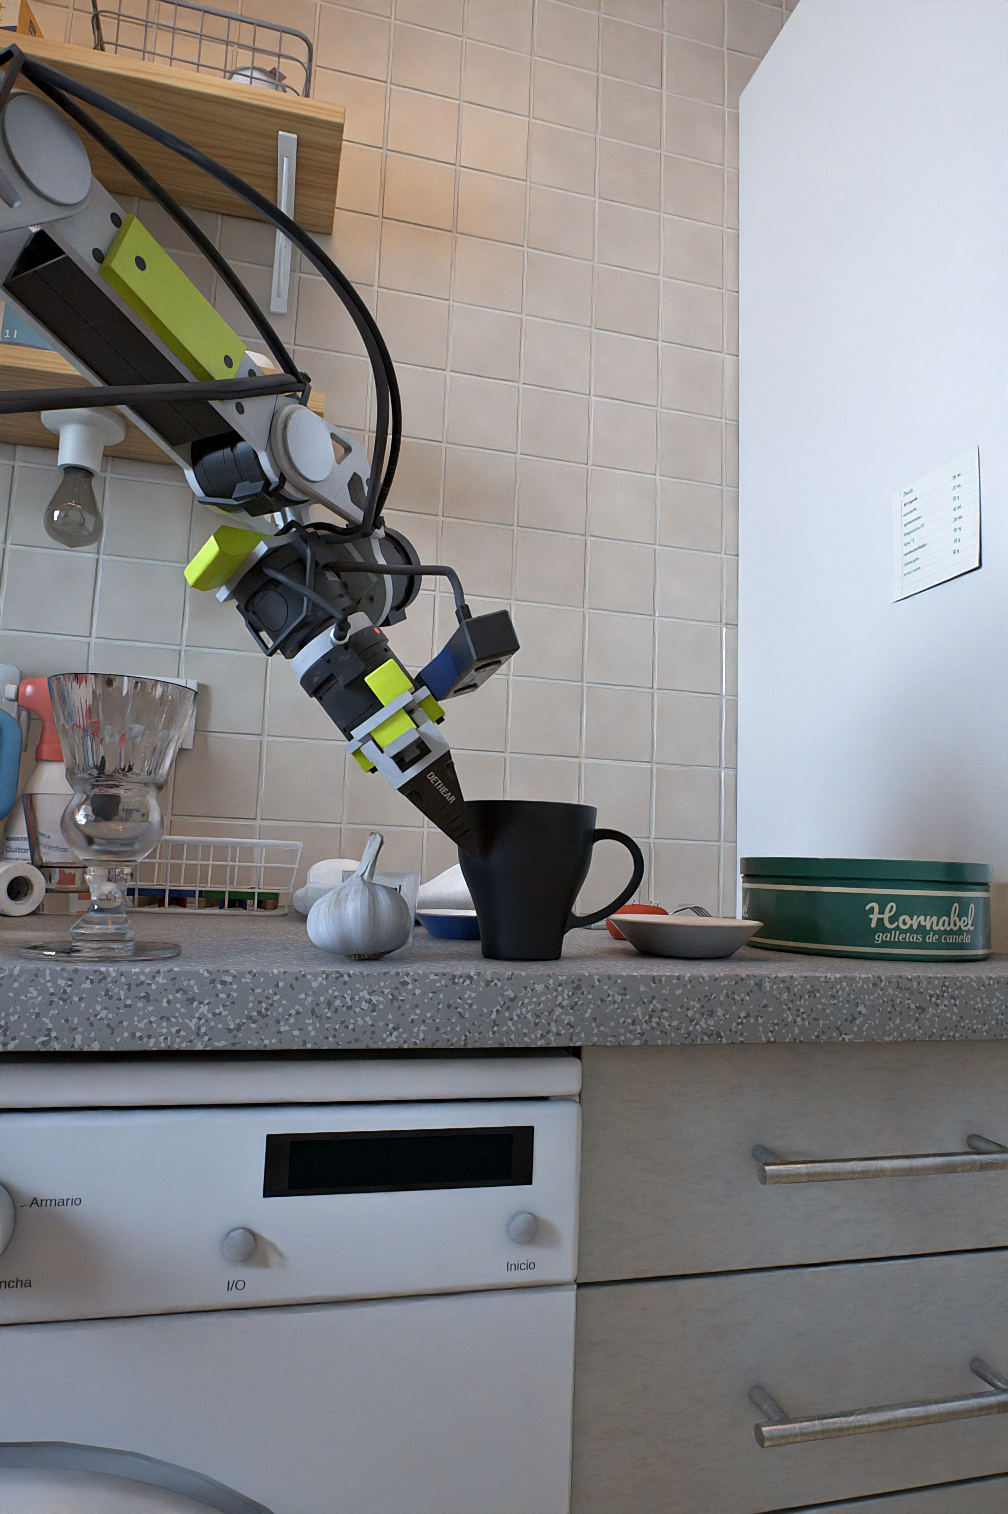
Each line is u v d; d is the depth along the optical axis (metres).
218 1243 0.458
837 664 1.025
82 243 0.406
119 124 0.997
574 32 1.298
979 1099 0.606
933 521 0.883
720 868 1.214
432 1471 0.476
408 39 1.230
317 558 0.550
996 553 0.804
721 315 1.307
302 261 1.158
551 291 1.243
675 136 1.322
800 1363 0.554
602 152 1.288
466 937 0.697
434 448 1.175
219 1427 0.453
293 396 0.542
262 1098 0.474
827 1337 0.560
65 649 1.037
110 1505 0.414
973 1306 0.588
